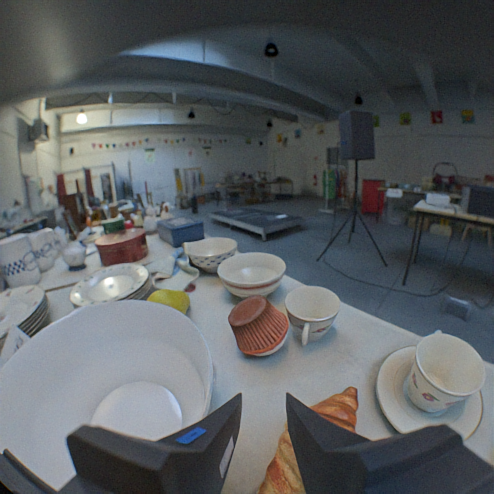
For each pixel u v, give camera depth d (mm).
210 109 7400
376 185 4118
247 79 4718
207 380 110
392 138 5298
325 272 1863
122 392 147
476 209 875
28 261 331
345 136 1790
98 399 126
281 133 9306
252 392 173
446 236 2477
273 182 7173
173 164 7554
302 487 64
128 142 6194
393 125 5103
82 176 5356
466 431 60
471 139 3242
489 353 537
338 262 2051
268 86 5204
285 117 7374
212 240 536
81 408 104
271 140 10029
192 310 323
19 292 234
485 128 2790
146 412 131
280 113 7166
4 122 1507
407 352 174
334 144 7180
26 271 319
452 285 1259
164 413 134
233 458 100
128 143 6157
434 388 91
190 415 125
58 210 3334
